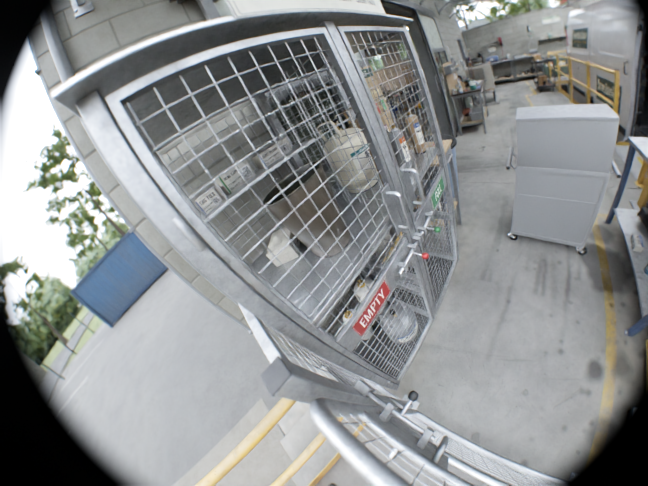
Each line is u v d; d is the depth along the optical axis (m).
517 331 0.851
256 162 0.754
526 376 0.630
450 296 1.304
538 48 3.924
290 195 0.514
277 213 0.542
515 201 1.166
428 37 2.581
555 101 2.722
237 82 0.529
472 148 2.859
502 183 1.925
